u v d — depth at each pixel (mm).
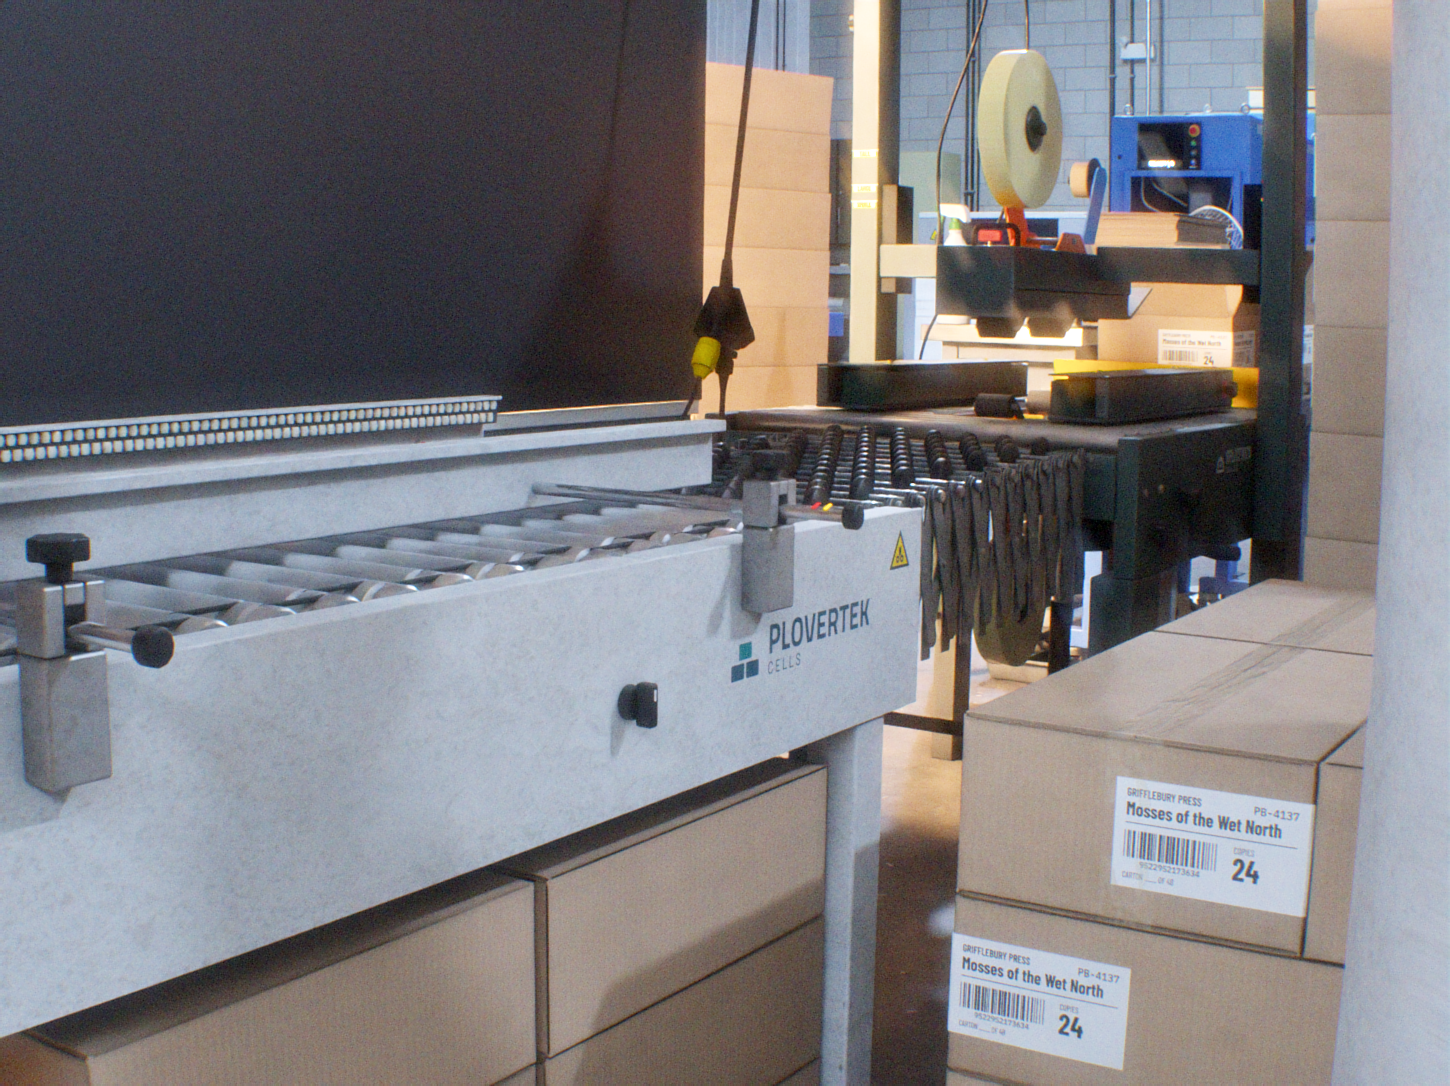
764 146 4588
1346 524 2504
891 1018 2331
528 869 1448
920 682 4478
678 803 1651
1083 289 3093
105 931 1013
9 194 1853
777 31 17444
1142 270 3094
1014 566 2325
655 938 1561
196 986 1166
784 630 1640
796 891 1765
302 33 2195
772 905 1728
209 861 1080
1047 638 4821
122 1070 1063
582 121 2686
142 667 1026
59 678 940
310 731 1148
